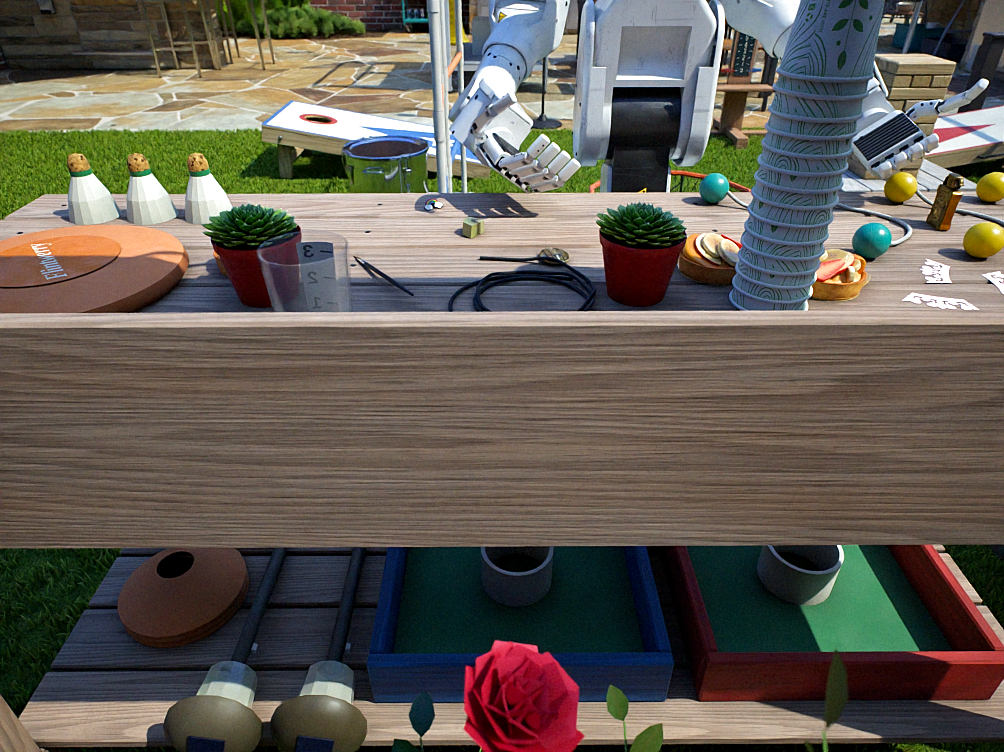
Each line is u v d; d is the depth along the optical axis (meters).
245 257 0.662
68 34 6.585
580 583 1.078
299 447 0.558
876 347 0.506
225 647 1.002
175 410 0.536
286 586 1.095
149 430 0.547
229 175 3.702
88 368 0.514
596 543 0.622
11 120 4.908
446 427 0.547
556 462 0.568
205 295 0.732
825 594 1.038
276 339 0.500
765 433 0.551
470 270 0.785
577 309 0.703
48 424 0.543
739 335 0.500
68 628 1.288
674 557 1.052
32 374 0.517
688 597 0.974
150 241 0.785
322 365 0.513
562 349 0.506
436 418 0.541
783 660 0.883
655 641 0.911
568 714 0.348
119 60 6.723
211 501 0.591
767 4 1.164
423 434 0.550
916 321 0.496
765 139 0.627
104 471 0.571
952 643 0.979
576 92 1.187
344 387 0.524
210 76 6.421
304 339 0.500
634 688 0.910
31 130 4.660
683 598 1.001
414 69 6.733
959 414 0.541
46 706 0.926
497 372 0.517
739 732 0.893
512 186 3.506
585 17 1.056
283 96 5.618
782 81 0.590
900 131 0.961
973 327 0.497
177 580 1.016
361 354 0.508
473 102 1.009
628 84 1.097
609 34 1.049
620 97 1.119
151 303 0.716
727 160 3.913
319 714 0.823
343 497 0.589
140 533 0.613
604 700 0.925
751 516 0.604
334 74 6.501
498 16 1.169
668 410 0.538
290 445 0.556
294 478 0.576
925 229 0.891
